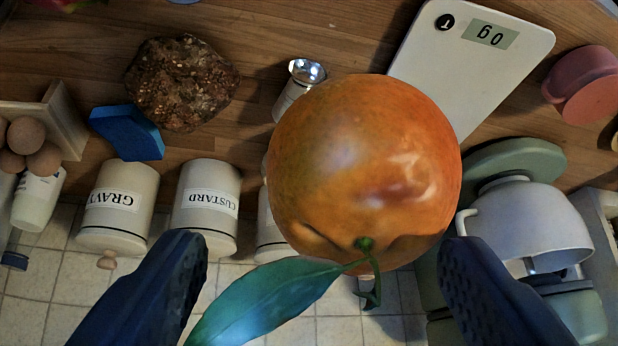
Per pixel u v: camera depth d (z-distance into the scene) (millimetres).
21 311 477
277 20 299
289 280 75
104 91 366
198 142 467
